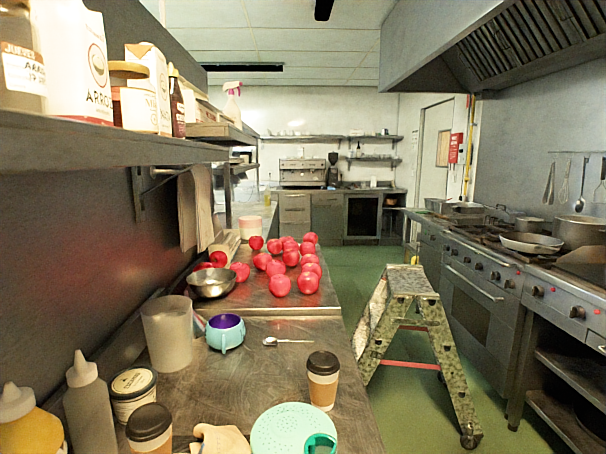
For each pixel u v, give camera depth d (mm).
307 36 3030
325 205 4873
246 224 1827
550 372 1568
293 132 4986
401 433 1590
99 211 678
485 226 2201
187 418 601
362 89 5128
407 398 1830
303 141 5274
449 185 3571
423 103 4238
